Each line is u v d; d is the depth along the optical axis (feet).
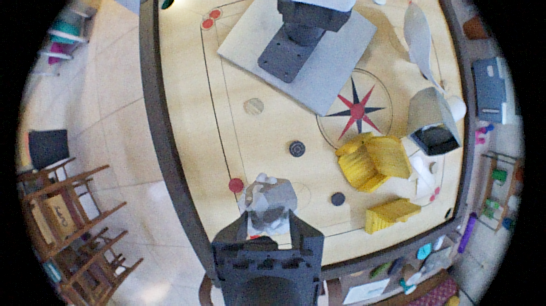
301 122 0.987
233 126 1.008
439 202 1.077
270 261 0.398
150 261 4.265
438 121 0.592
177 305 4.898
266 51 0.821
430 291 3.495
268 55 0.826
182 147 1.050
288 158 1.039
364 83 0.913
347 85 0.923
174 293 4.642
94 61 2.848
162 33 0.871
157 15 0.819
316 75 0.870
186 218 1.105
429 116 0.657
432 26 0.743
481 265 2.554
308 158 1.034
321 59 0.847
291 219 0.624
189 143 1.042
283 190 0.730
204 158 1.061
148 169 3.469
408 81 0.882
